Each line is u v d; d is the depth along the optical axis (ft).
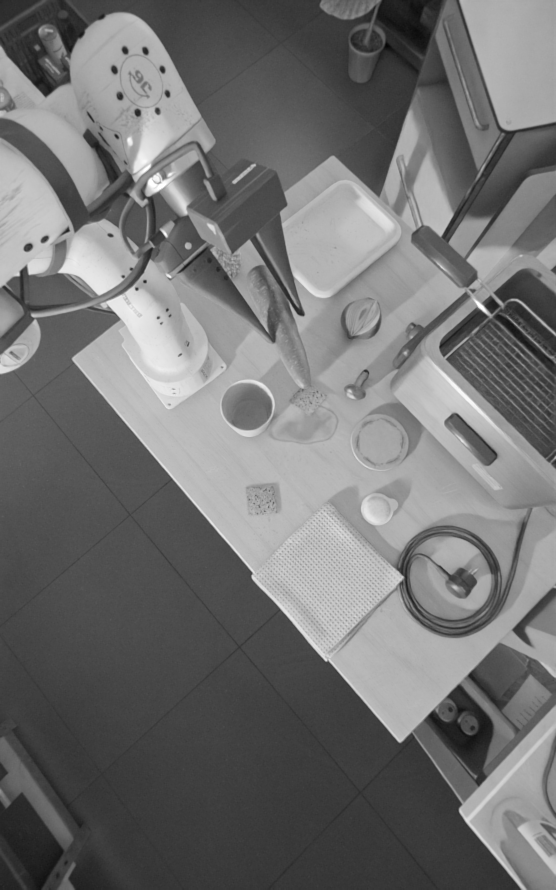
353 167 6.359
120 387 2.695
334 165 2.969
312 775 4.958
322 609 2.443
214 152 6.413
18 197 1.087
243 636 5.227
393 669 2.404
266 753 5.000
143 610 5.283
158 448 2.627
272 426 2.646
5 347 1.359
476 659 2.411
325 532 2.515
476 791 2.375
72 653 5.199
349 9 5.609
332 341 2.742
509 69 3.198
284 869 4.799
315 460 2.610
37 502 5.517
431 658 2.413
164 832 4.865
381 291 2.801
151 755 5.001
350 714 5.069
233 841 4.847
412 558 2.484
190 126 1.202
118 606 5.292
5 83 4.950
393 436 2.617
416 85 4.226
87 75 1.091
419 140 4.399
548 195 3.437
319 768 4.971
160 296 1.839
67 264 1.886
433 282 2.812
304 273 2.815
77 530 5.454
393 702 2.374
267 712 5.077
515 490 2.247
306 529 2.505
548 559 2.504
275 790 4.933
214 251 2.642
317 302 2.789
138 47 1.089
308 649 5.198
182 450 2.624
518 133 3.216
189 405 2.673
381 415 2.640
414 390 2.373
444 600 2.467
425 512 2.554
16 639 5.229
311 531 2.502
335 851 4.827
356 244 2.851
